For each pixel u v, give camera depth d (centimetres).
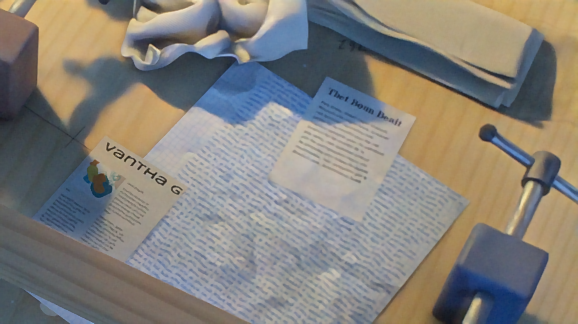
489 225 121.5
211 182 122.6
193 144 124.4
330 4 130.5
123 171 123.0
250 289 118.2
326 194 122.3
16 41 119.2
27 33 119.6
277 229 120.8
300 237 120.4
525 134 125.6
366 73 128.2
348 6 128.1
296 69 128.3
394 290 118.4
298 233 120.6
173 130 125.0
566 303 118.3
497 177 123.6
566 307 118.1
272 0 125.2
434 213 121.8
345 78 127.9
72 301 111.2
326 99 126.7
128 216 121.0
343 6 127.8
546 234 121.2
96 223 120.7
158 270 118.8
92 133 124.9
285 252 119.8
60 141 124.4
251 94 126.8
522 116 126.5
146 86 127.2
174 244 119.9
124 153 123.9
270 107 126.2
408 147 124.8
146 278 112.1
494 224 121.5
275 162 123.7
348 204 121.9
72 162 123.5
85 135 124.8
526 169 116.7
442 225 121.3
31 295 117.7
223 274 118.8
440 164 124.1
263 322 116.8
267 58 125.6
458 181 123.4
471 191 122.9
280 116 125.7
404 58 128.5
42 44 129.0
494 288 110.3
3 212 114.5
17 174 122.9
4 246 113.1
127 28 128.4
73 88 126.9
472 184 123.2
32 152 123.9
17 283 113.3
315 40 129.7
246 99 126.6
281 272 118.9
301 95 126.7
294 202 122.0
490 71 126.9
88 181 122.6
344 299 118.0
